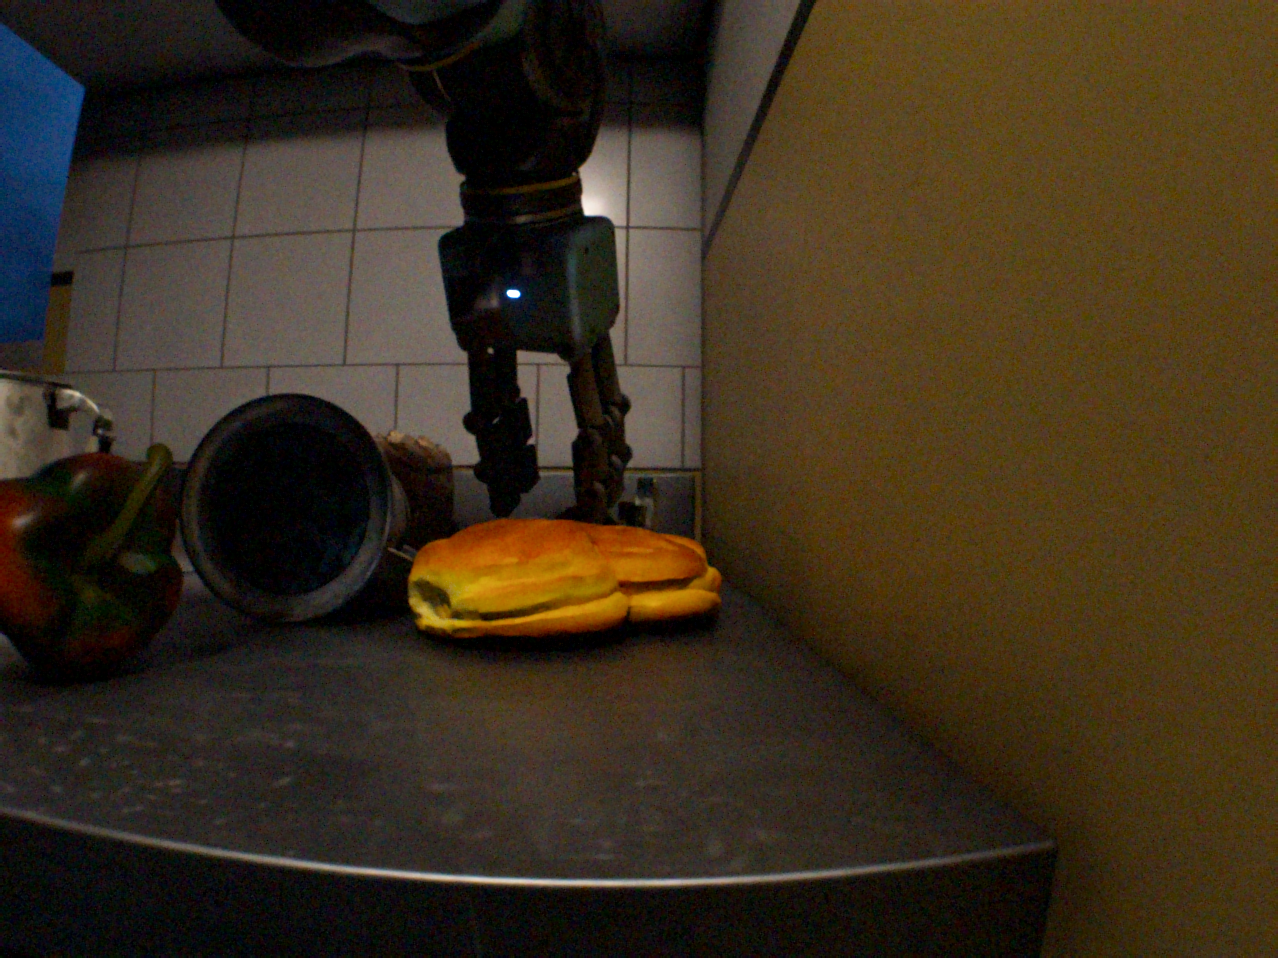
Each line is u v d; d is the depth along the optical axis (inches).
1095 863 4.50
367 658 10.12
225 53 26.54
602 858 4.65
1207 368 3.75
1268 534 3.25
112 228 28.16
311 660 9.76
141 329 28.16
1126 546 4.56
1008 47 5.78
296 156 28.65
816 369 12.83
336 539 12.73
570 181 13.34
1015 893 4.45
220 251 28.41
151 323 28.19
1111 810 4.42
